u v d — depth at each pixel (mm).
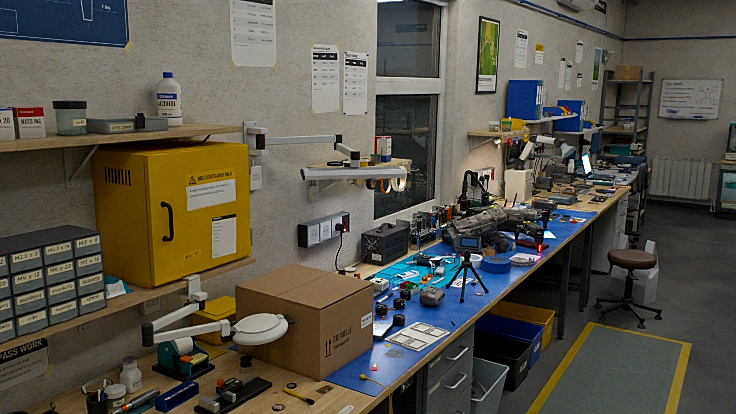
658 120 8450
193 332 1680
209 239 1855
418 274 2876
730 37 7815
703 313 4521
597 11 6994
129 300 1624
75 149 1719
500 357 3313
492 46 4316
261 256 2458
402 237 3152
